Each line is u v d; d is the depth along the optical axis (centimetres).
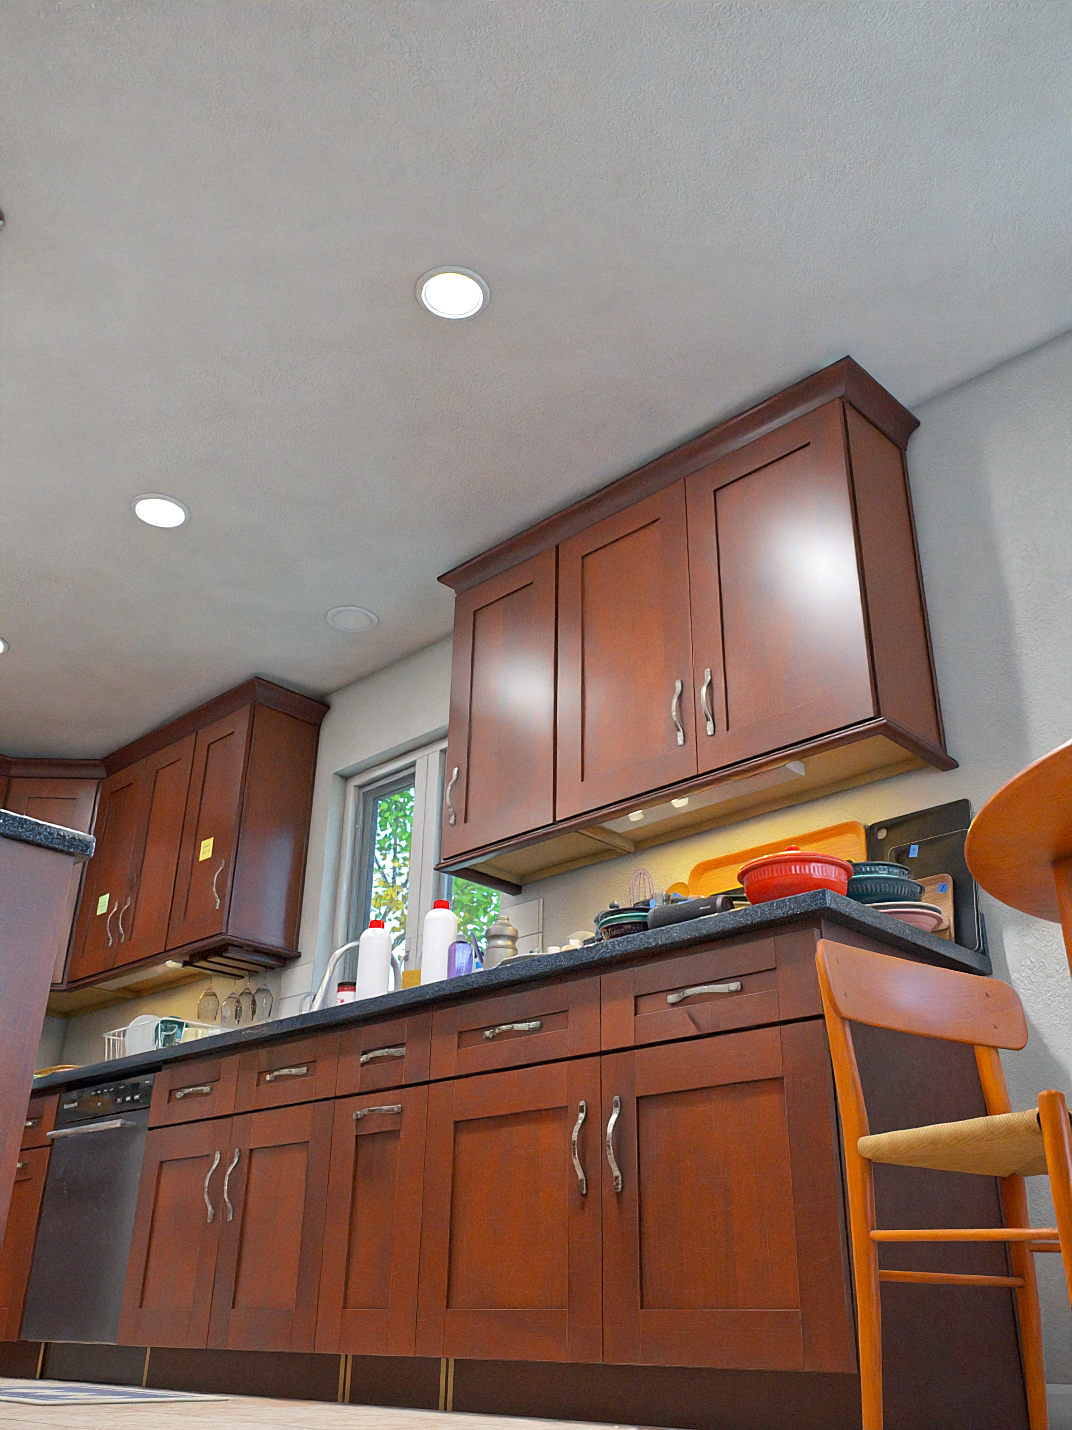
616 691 346.3
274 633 465.7
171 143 273.2
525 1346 255.2
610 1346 241.1
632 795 327.8
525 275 305.8
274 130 269.8
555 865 384.1
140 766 535.4
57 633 468.2
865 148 271.6
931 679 312.1
